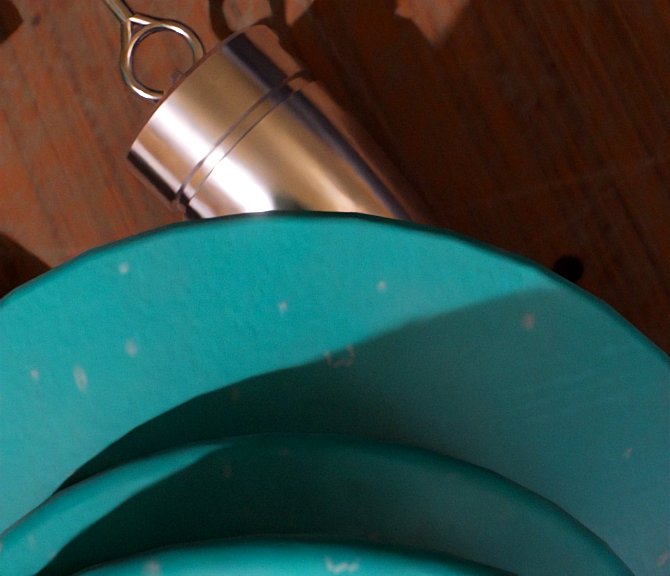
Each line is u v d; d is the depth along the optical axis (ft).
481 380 0.171
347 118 0.265
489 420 0.171
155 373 0.169
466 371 0.171
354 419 0.168
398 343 0.170
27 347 0.172
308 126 0.259
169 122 0.257
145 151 0.261
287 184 0.256
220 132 0.256
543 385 0.174
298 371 0.168
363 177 0.260
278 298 0.169
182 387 0.168
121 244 0.172
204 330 0.169
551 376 0.174
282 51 0.266
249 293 0.169
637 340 0.178
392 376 0.169
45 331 0.172
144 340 0.170
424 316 0.171
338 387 0.168
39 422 0.171
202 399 0.168
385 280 0.171
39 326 0.172
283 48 0.267
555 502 0.174
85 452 0.170
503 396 0.172
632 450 0.178
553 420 0.174
